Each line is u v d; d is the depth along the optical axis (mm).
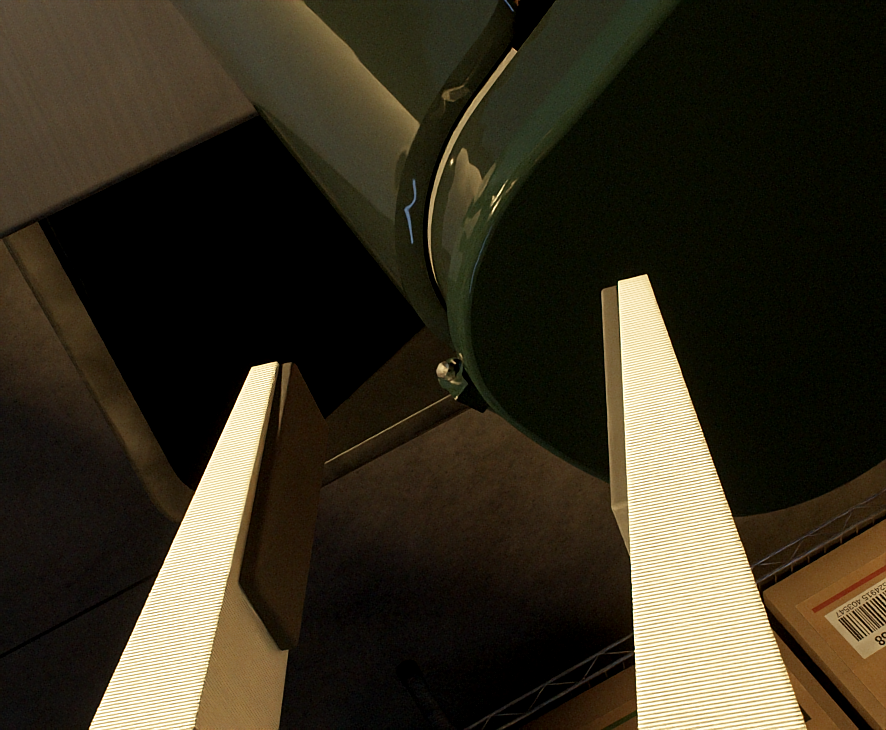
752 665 121
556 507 2040
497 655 2160
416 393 824
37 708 1829
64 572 1731
